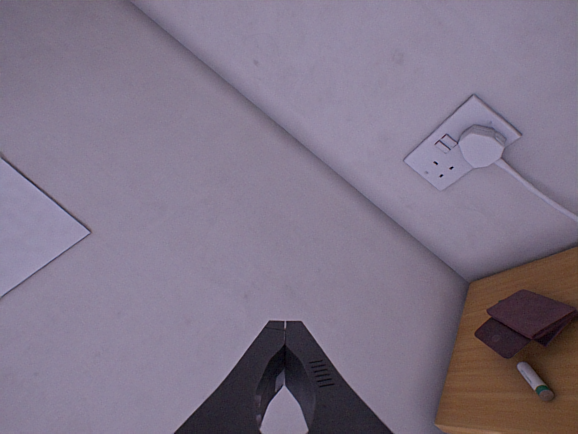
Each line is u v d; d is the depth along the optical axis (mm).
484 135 413
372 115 517
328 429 108
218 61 618
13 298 350
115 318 378
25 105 456
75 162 446
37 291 361
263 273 478
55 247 385
